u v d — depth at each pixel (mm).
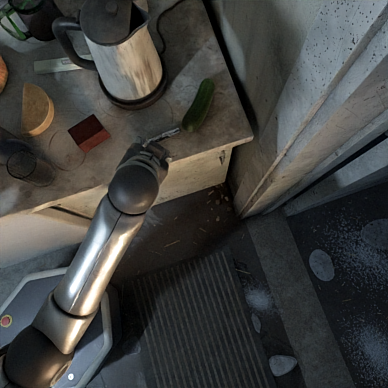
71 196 784
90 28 619
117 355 1529
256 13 593
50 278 1372
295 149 606
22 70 863
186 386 1477
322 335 1492
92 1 631
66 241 1470
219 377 1478
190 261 1598
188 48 848
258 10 580
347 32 333
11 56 874
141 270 1608
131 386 1497
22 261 1603
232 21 746
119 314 1471
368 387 1442
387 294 1518
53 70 847
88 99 833
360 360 1466
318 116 478
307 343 1488
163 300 1564
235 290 1554
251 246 1601
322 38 379
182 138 794
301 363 1474
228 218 1639
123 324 1493
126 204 435
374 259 1552
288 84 507
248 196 1135
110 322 1333
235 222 1633
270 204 1356
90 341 1306
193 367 1492
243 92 837
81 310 481
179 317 1542
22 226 1005
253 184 990
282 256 1578
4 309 1356
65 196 779
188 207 1665
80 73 851
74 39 875
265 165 786
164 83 805
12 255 1384
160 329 1537
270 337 1506
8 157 761
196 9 873
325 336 1490
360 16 309
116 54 643
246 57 725
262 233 1608
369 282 1533
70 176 789
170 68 839
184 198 1677
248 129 788
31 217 944
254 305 1540
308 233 1599
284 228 1609
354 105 429
